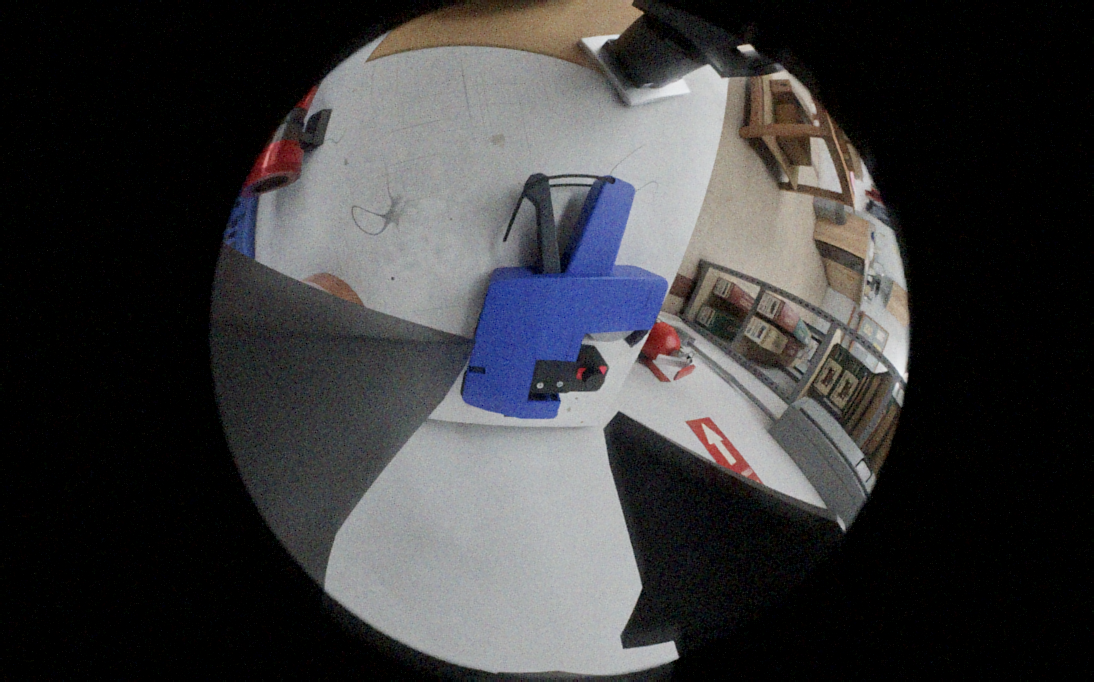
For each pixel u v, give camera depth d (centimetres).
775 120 53.4
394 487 14.7
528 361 15.6
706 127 12.2
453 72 7.0
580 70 8.8
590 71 8.9
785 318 73.2
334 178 8.4
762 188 102.0
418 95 7.4
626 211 12.7
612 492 22.0
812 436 27.0
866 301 120.1
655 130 12.3
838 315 193.0
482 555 12.3
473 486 18.5
